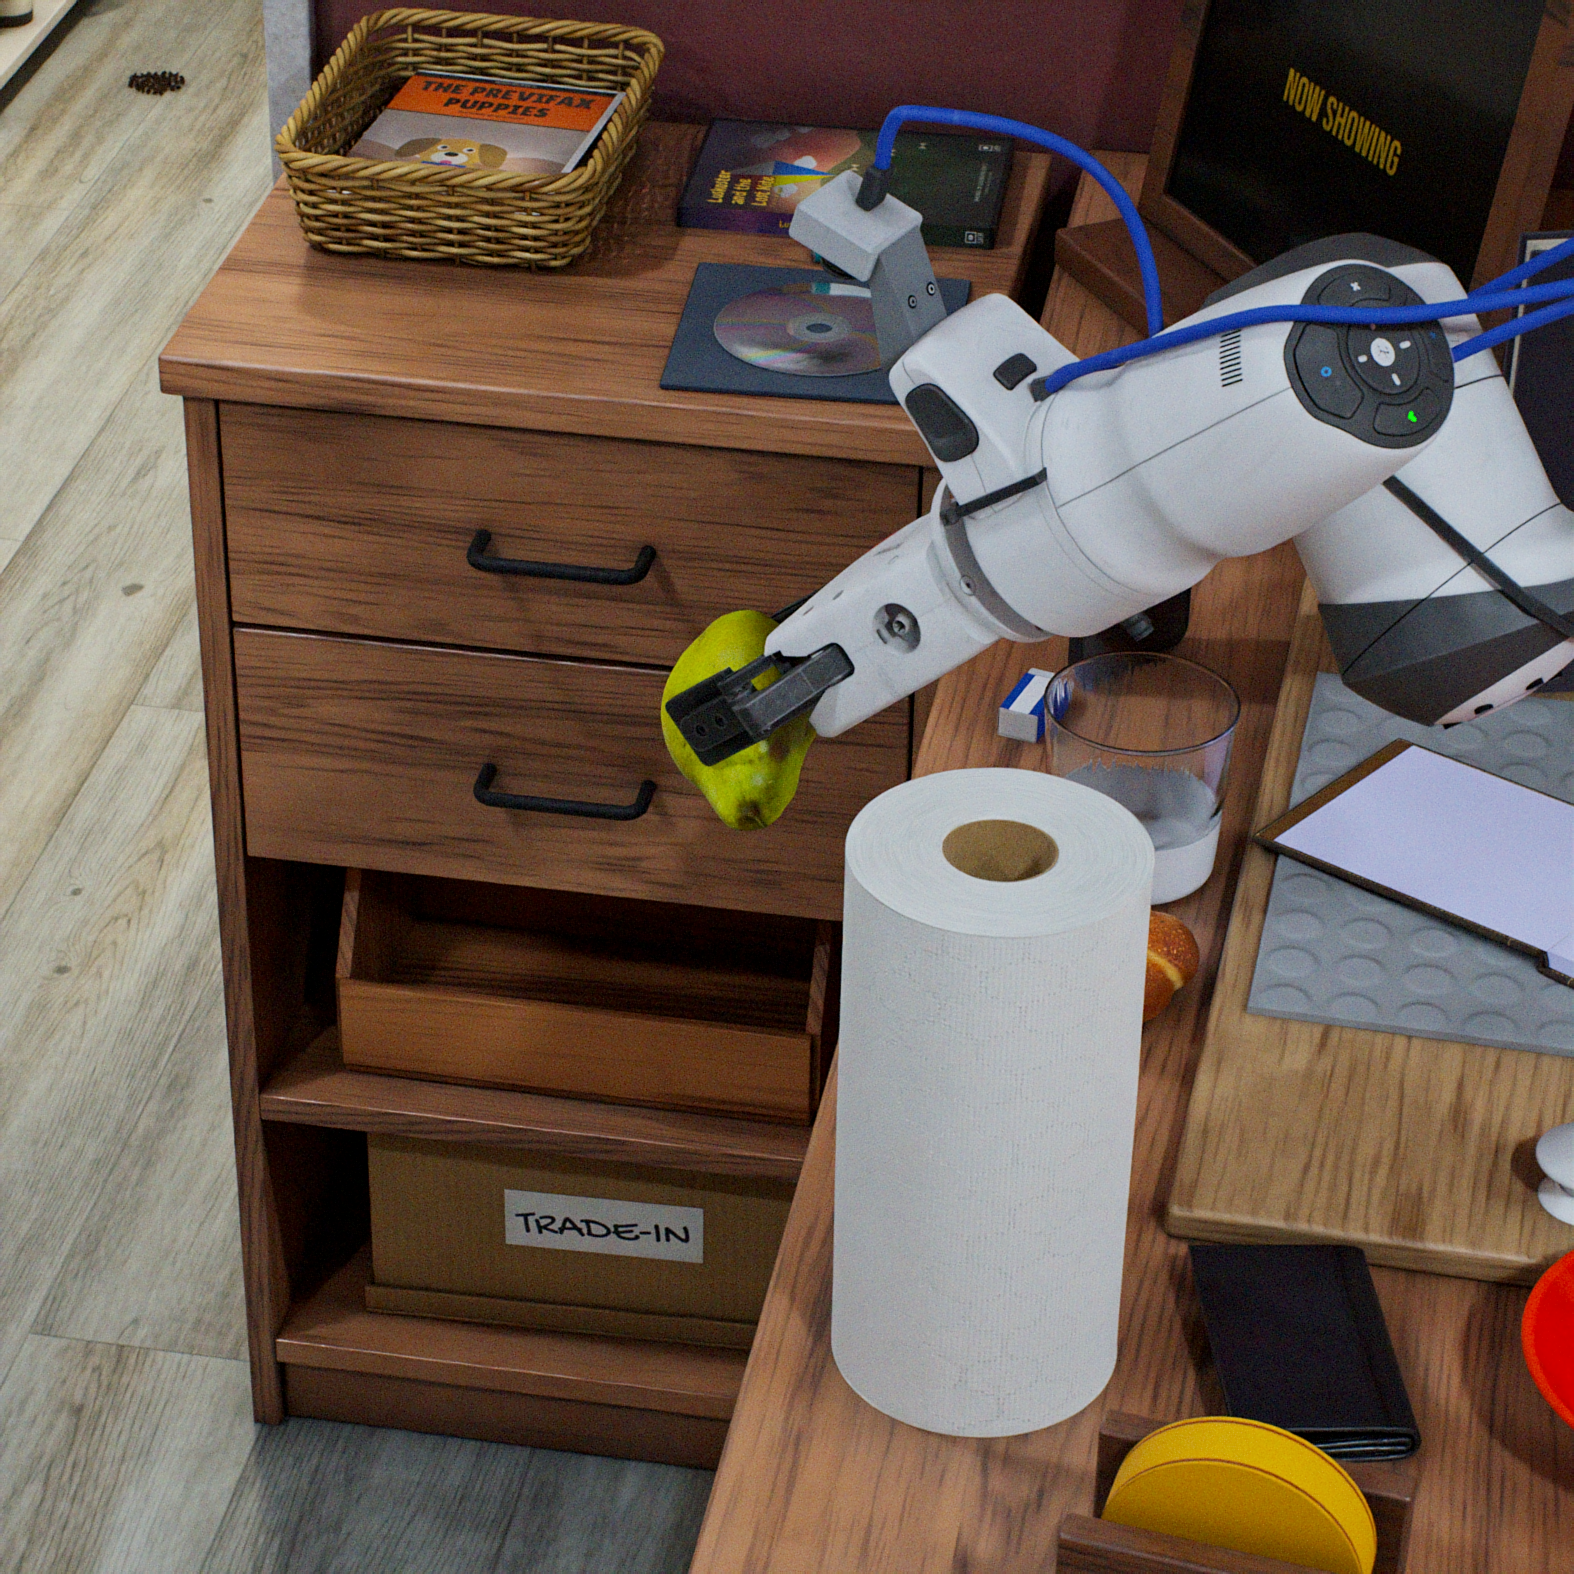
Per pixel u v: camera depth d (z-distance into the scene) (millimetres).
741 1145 2573
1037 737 1982
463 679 2418
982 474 1524
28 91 4657
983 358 1535
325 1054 2648
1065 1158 1498
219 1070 3093
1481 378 1527
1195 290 2361
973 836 1504
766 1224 2661
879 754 2395
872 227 1535
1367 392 1433
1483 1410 1578
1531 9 2110
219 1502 2693
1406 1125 1704
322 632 2425
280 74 2639
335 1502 2695
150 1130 3030
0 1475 2712
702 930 2730
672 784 2431
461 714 2431
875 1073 1495
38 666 3588
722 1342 2712
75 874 3314
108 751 3472
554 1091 2612
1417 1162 1683
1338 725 1963
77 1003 3164
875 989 1477
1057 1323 1540
